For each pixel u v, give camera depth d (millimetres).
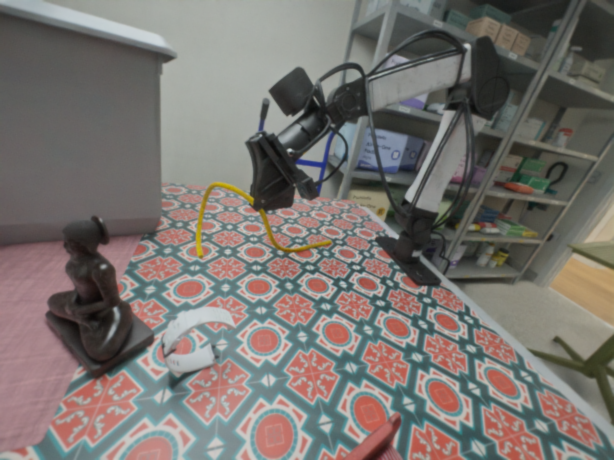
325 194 1815
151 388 253
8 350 256
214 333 325
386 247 635
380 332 384
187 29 1189
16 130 327
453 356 369
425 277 539
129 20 1120
